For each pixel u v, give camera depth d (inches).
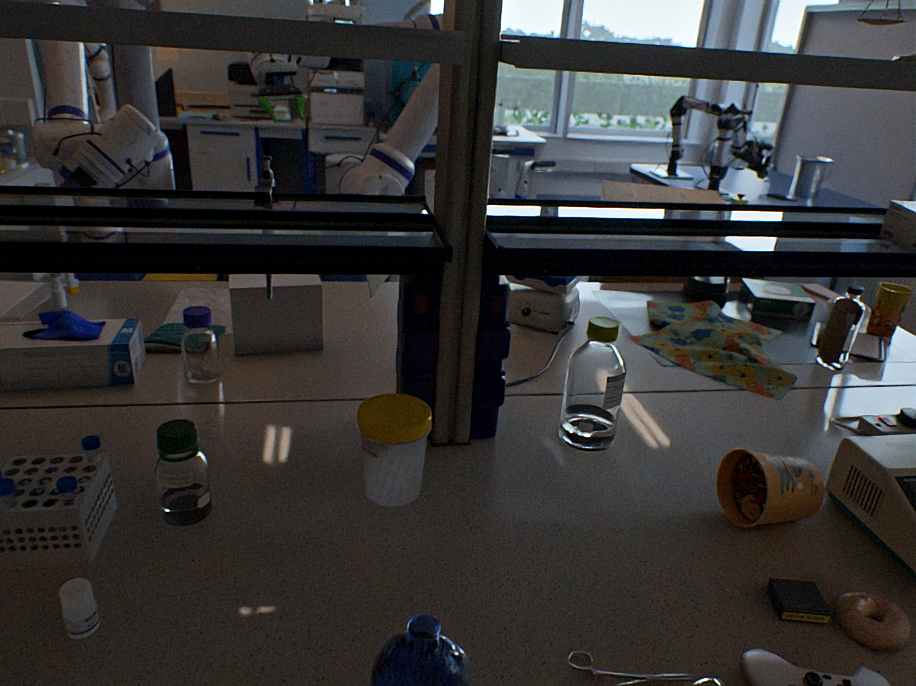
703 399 56.04
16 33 30.27
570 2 219.79
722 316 72.45
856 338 69.67
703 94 232.52
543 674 30.94
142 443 45.46
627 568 37.50
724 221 46.38
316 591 34.61
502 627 33.24
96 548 36.11
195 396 51.46
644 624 33.96
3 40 118.82
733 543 39.94
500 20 36.70
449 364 44.88
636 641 32.97
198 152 187.50
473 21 36.51
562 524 40.55
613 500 42.98
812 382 60.21
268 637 31.86
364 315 67.79
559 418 51.81
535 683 30.48
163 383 52.95
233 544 37.31
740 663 32.17
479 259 42.16
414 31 32.81
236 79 187.73
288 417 49.56
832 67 36.84
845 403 56.95
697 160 241.42
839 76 37.11
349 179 87.65
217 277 120.18
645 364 61.46
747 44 222.21
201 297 69.42
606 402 46.14
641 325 69.78
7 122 122.23
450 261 37.92
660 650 32.57
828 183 171.04
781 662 30.35
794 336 69.62
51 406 48.97
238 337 57.53
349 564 36.48
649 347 64.65
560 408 53.22
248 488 41.82
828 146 170.90
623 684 30.53
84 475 36.24
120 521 38.43
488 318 44.56
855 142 161.95
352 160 91.05
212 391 52.30
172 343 57.75
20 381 50.52
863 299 163.34
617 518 41.38
